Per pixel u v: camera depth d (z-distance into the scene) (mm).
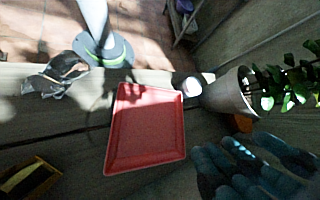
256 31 682
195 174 187
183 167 215
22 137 123
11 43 552
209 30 1041
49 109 142
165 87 251
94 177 143
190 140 240
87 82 174
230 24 838
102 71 191
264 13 636
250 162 54
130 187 159
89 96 169
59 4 733
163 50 1108
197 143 247
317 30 471
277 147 52
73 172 135
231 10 778
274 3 592
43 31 638
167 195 153
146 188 174
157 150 188
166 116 219
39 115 135
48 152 130
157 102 218
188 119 256
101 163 151
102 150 156
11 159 115
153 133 194
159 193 159
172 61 1125
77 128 150
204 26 1098
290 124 352
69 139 142
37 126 132
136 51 932
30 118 131
